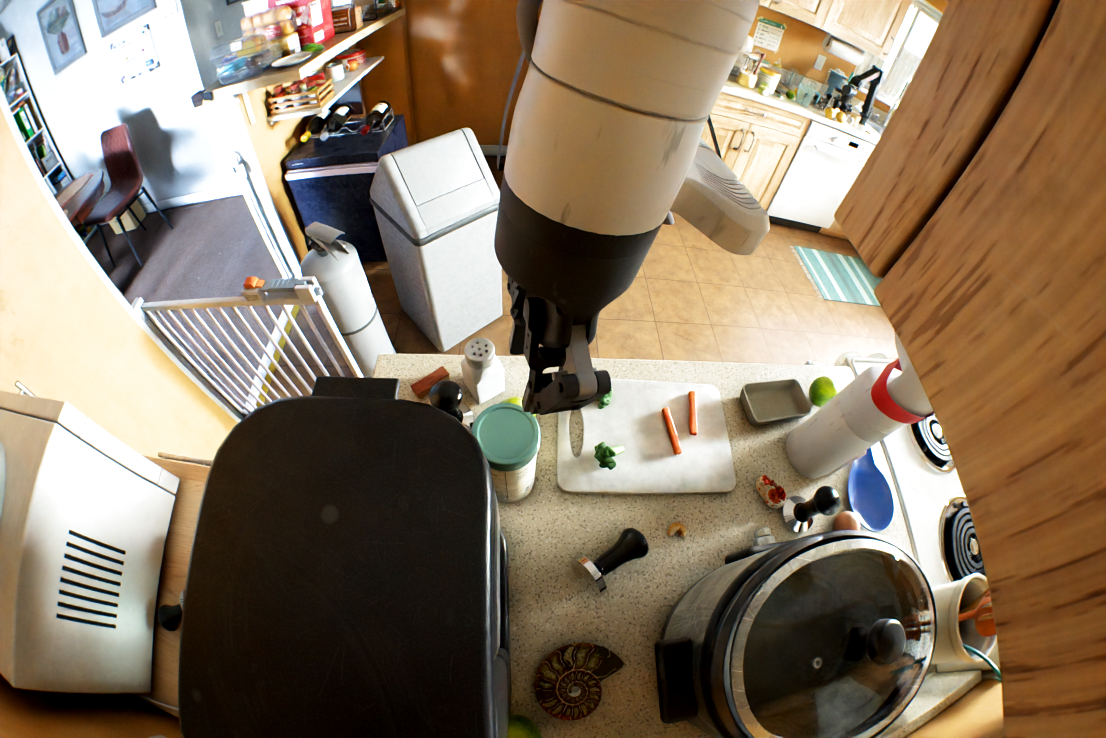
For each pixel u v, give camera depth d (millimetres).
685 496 534
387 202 1170
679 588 463
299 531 175
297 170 1401
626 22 85
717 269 2240
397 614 163
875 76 1642
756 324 2034
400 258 1379
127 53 1020
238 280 1775
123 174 1496
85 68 896
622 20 85
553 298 178
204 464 564
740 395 625
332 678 138
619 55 94
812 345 2014
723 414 605
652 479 533
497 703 170
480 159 1228
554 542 480
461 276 1436
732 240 160
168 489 425
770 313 2100
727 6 80
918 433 648
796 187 2292
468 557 184
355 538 179
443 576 177
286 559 165
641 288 2057
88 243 1819
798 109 1806
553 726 353
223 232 1980
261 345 991
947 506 558
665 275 2141
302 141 1453
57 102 918
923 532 530
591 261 159
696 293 2096
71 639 162
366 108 2136
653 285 2083
